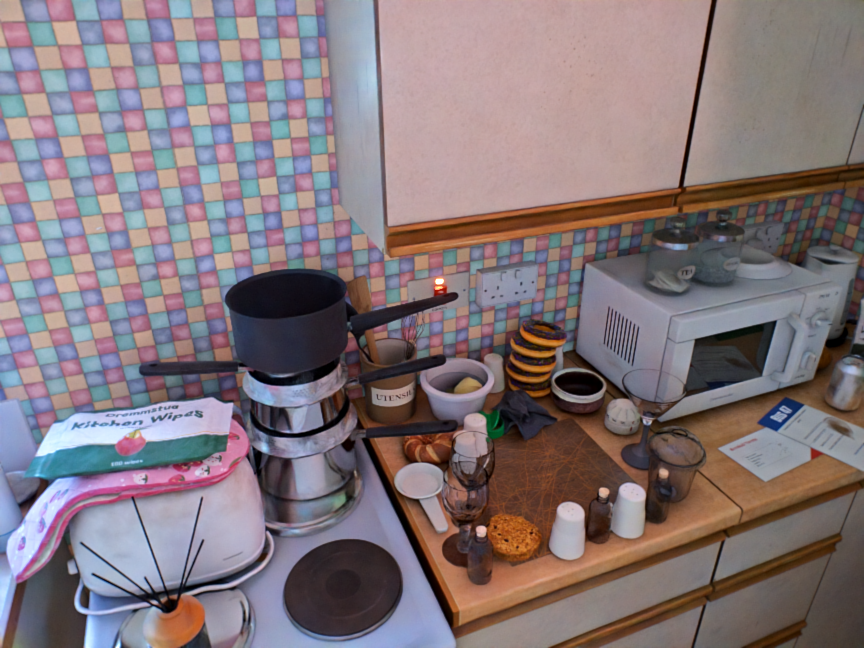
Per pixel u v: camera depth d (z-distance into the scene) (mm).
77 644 1265
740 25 1019
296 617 926
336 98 1092
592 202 1053
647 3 941
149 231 1117
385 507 1130
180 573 948
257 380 1066
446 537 1066
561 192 1030
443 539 1062
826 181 1264
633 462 1220
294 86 1101
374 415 1347
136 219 1100
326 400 1073
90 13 951
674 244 1254
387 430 1142
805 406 1391
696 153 1099
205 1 998
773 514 1206
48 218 1049
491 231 1023
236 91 1071
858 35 1119
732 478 1189
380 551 1035
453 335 1462
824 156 1218
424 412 1385
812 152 1202
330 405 1084
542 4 883
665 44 982
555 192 1026
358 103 967
